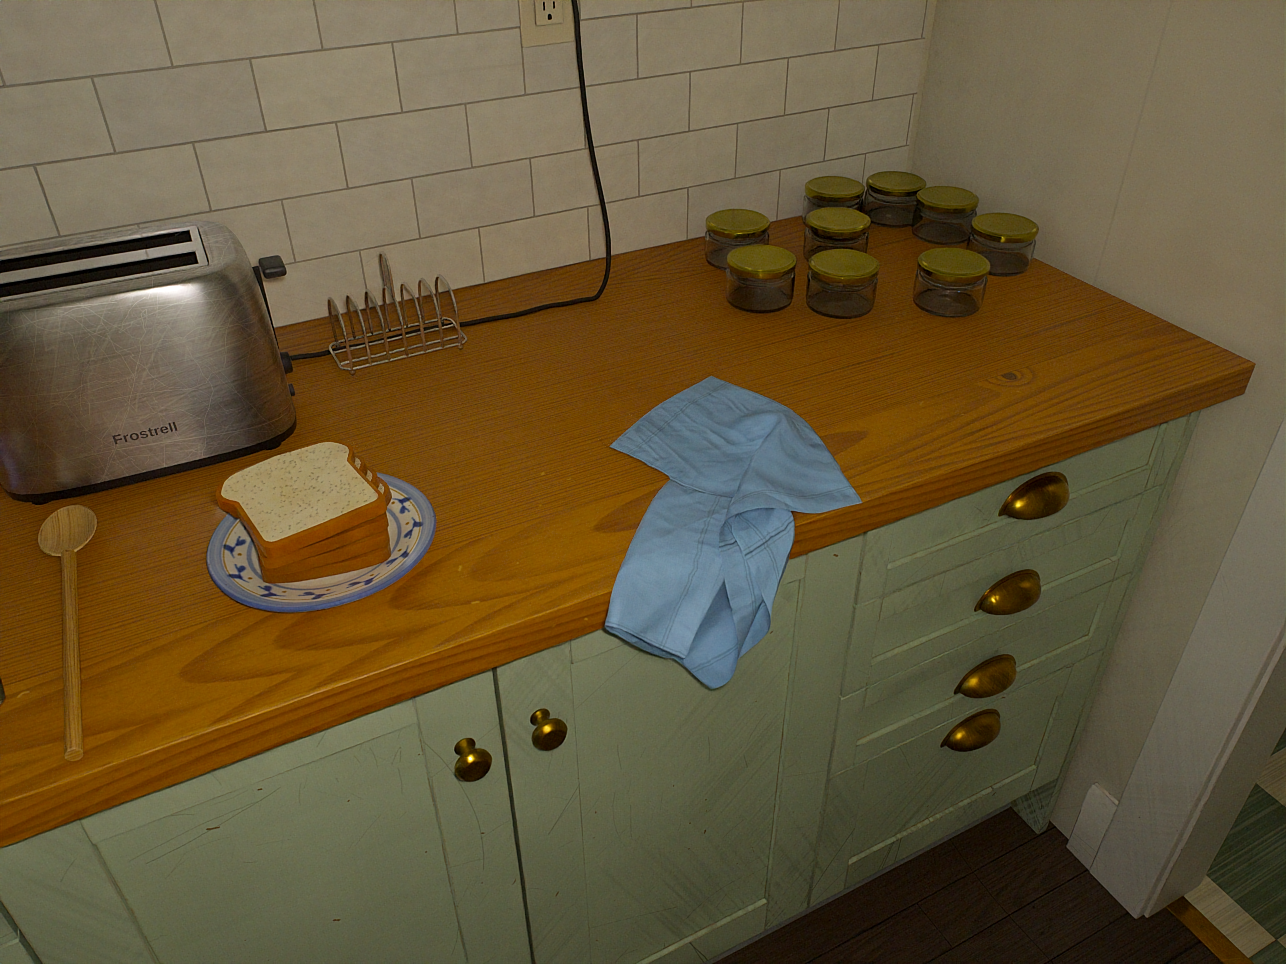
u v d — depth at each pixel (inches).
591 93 49.09
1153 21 45.05
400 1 42.96
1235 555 48.01
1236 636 49.21
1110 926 60.84
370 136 45.28
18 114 38.74
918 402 41.89
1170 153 46.07
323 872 36.02
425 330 47.26
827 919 61.35
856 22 53.97
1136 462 47.69
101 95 39.68
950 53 56.22
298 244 46.28
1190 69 44.14
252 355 36.90
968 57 55.15
